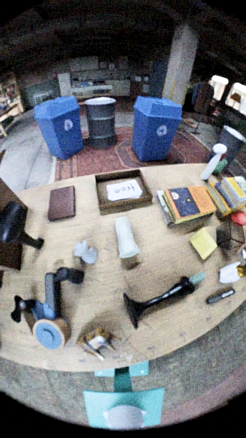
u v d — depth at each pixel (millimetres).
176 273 322
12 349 126
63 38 1777
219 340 557
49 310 211
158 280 311
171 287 274
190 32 654
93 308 261
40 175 1516
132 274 319
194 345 578
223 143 1450
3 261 223
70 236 366
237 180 405
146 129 1283
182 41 882
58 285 283
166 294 254
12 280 262
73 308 254
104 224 397
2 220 190
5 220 191
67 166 1619
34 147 1950
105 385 357
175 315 255
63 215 387
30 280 276
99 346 177
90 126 1581
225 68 2645
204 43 1158
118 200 446
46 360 143
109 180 497
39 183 1434
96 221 400
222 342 535
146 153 1614
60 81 3433
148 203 451
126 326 239
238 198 347
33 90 3520
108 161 1703
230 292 263
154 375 431
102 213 418
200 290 291
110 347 178
